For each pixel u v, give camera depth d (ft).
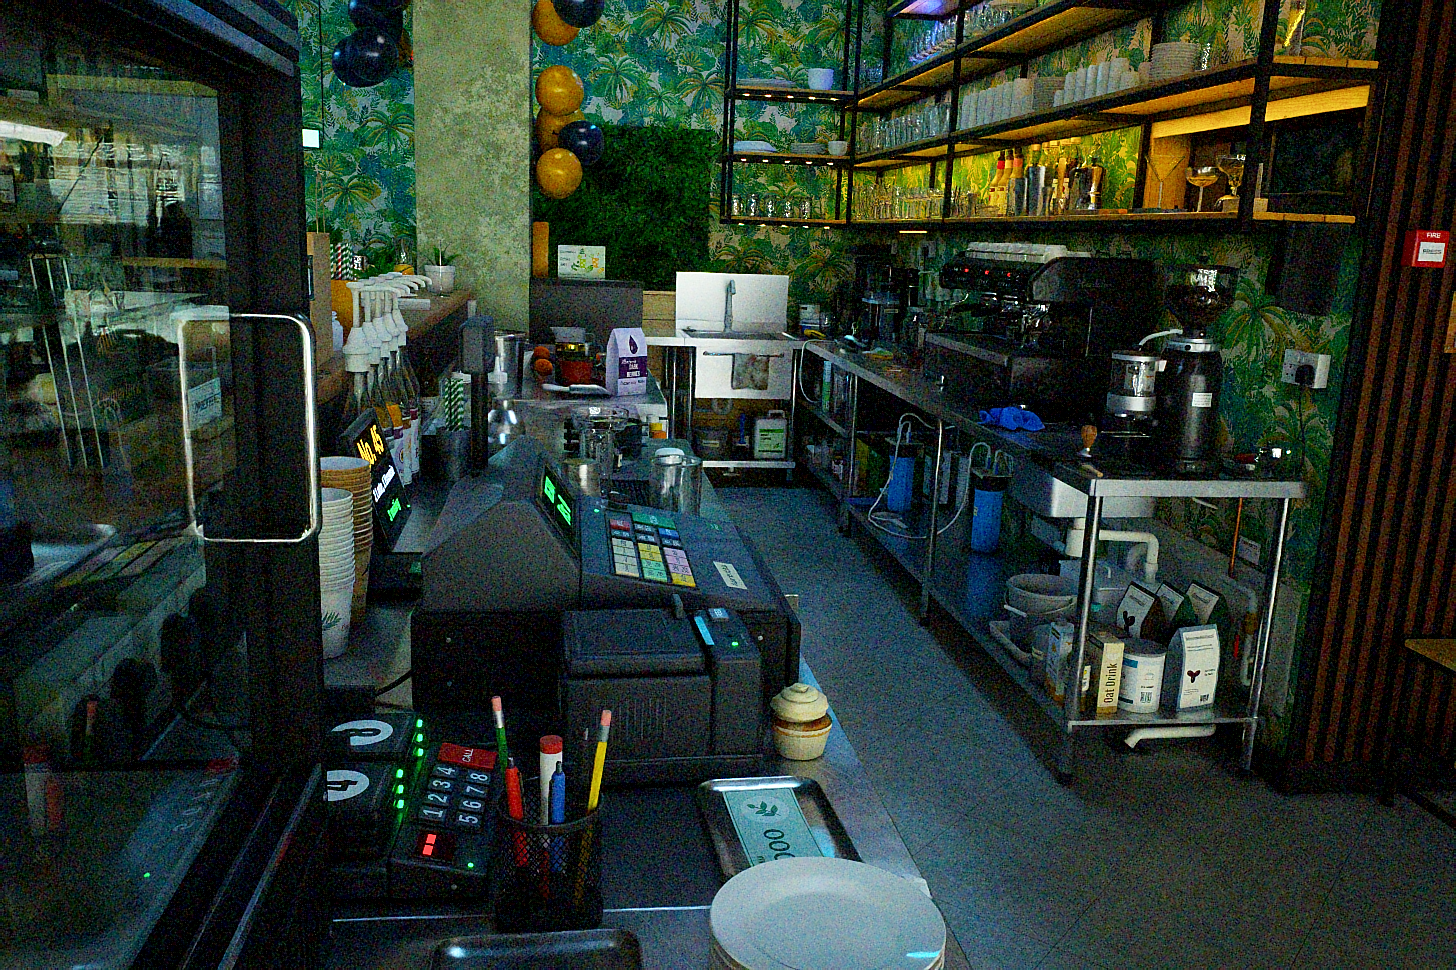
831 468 20.939
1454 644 9.844
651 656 3.578
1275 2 8.850
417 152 15.288
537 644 4.190
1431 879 9.028
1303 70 8.990
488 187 15.491
